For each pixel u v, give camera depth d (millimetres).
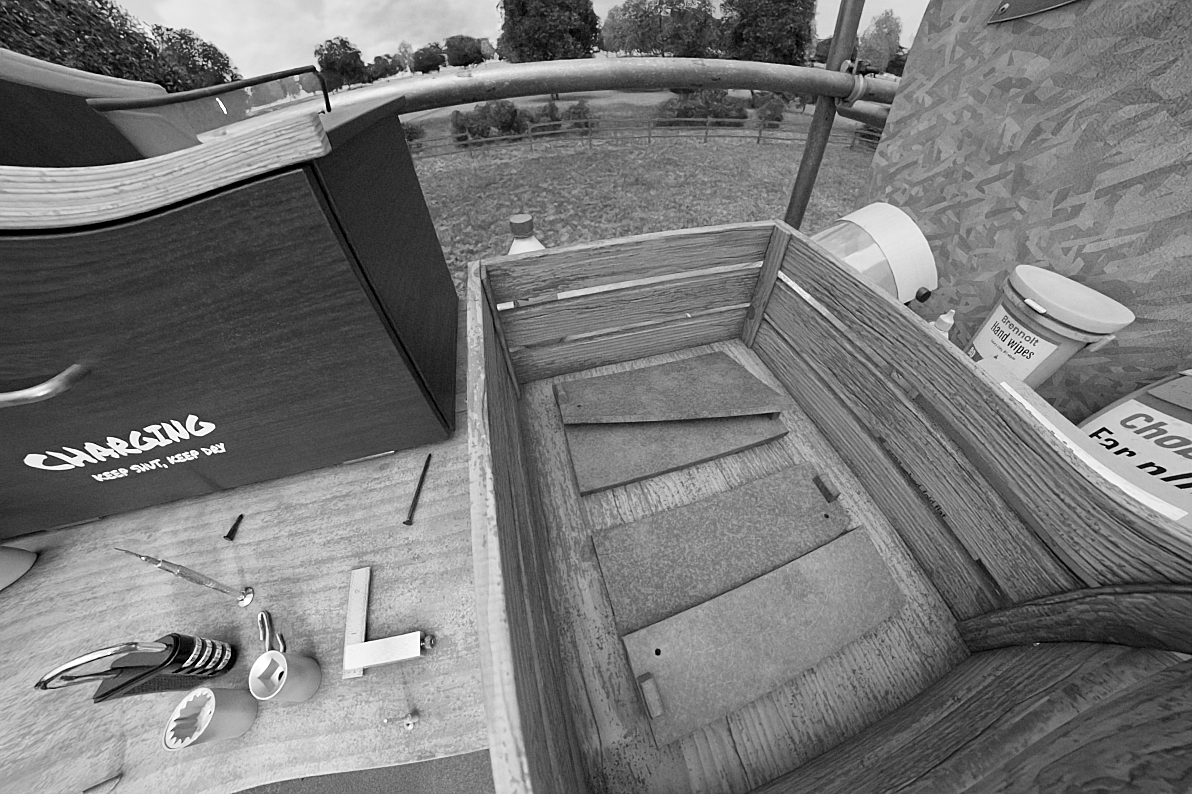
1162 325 283
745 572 308
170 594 263
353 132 210
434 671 240
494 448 214
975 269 460
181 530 308
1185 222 267
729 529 335
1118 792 101
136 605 253
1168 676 136
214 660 213
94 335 184
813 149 736
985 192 412
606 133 17994
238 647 239
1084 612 168
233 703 194
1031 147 341
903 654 255
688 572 311
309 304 229
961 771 129
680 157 13878
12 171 129
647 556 322
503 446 253
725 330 528
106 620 244
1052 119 318
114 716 202
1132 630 154
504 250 8175
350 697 224
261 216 180
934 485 281
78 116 206
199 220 167
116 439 243
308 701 219
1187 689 129
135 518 315
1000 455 219
